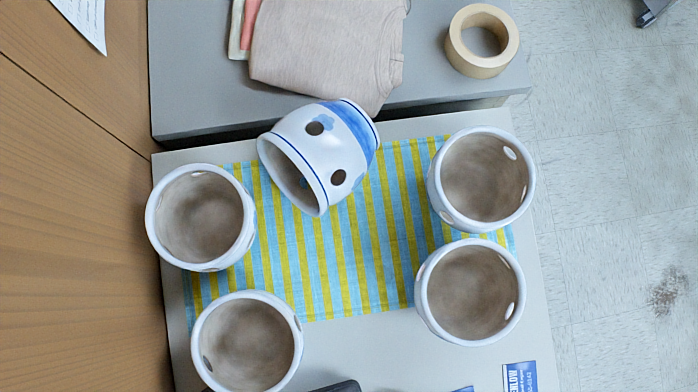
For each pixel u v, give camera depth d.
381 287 0.777
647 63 1.857
